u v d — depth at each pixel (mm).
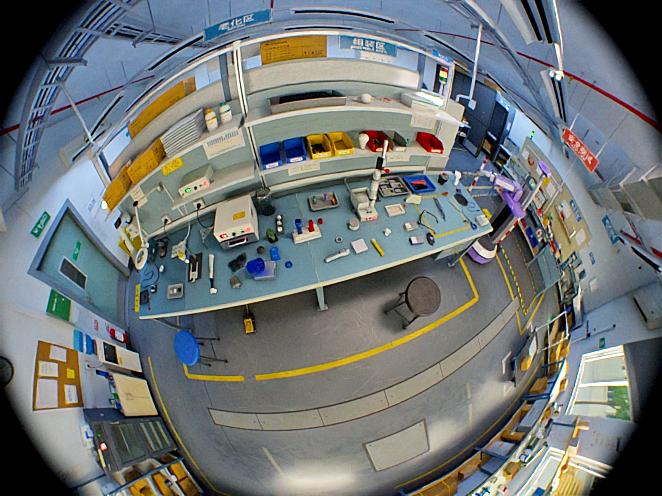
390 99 816
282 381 1354
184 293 936
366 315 1665
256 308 1683
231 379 1308
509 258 1929
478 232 1178
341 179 1394
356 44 444
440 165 1578
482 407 926
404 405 1200
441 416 1042
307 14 813
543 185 1259
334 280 1009
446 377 1292
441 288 1771
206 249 1093
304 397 1284
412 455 776
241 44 294
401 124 1019
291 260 1060
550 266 1179
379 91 776
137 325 1362
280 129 894
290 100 615
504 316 1517
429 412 1107
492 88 1342
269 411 1179
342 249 1095
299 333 1584
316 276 1016
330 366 1439
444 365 1363
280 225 1157
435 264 1909
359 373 1403
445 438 821
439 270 1873
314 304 1717
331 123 945
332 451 940
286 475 646
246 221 977
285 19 936
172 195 935
